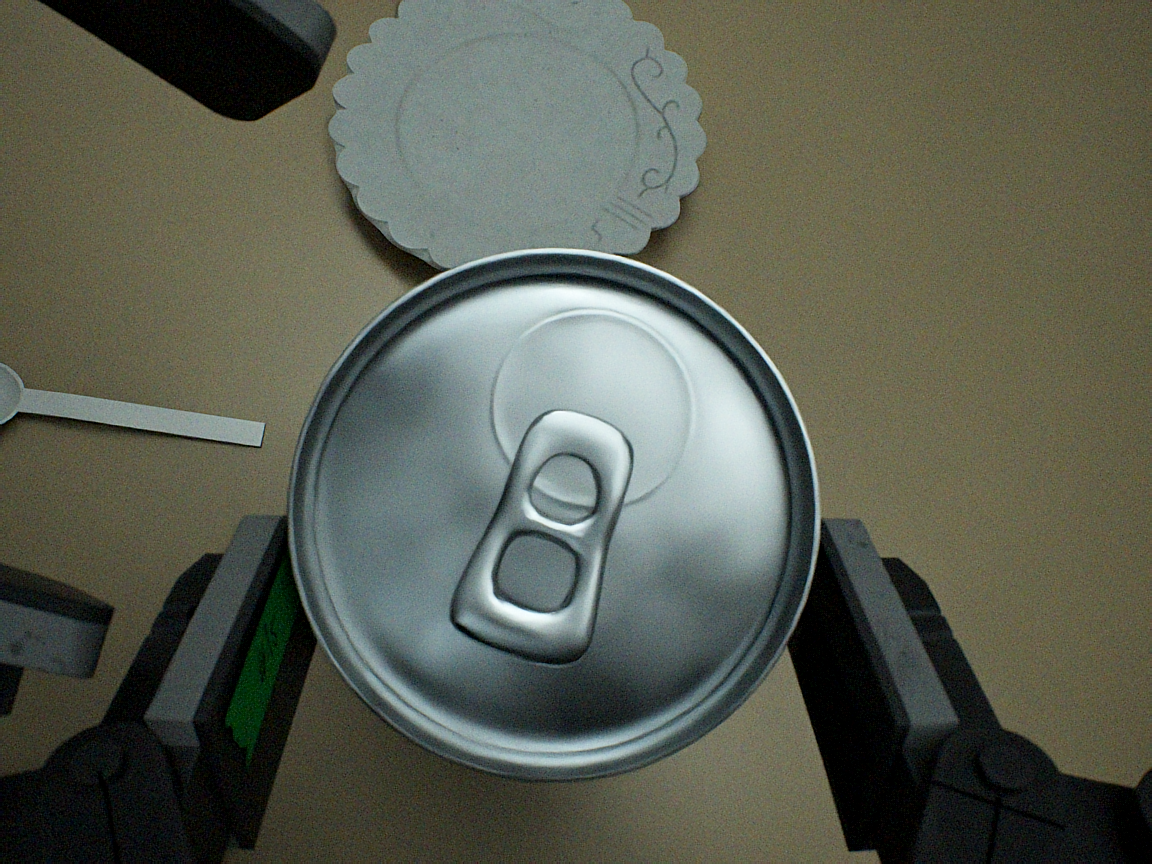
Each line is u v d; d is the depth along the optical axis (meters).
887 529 0.322
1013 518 0.328
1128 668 0.316
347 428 0.096
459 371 0.097
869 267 0.351
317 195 0.337
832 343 0.340
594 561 0.095
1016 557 0.324
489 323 0.097
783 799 0.292
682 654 0.097
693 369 0.098
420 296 0.093
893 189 0.363
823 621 0.103
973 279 0.355
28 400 0.296
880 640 0.090
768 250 0.349
